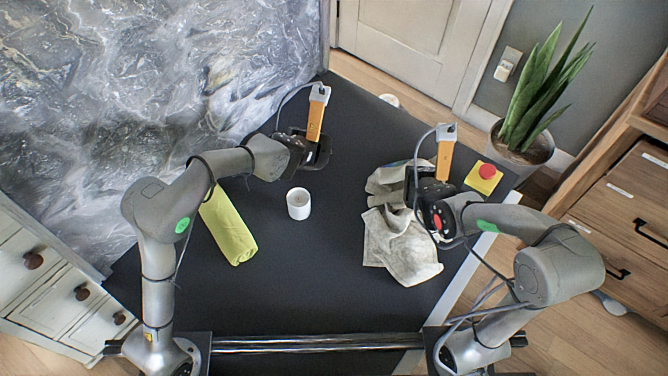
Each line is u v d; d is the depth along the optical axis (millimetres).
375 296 996
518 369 1630
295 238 1065
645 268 1485
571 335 1694
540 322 1717
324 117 1252
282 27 1070
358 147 1201
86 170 816
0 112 632
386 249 1016
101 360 1582
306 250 1049
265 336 919
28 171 719
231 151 654
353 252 1049
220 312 974
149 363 754
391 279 1017
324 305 985
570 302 1758
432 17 1929
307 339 918
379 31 2185
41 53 634
